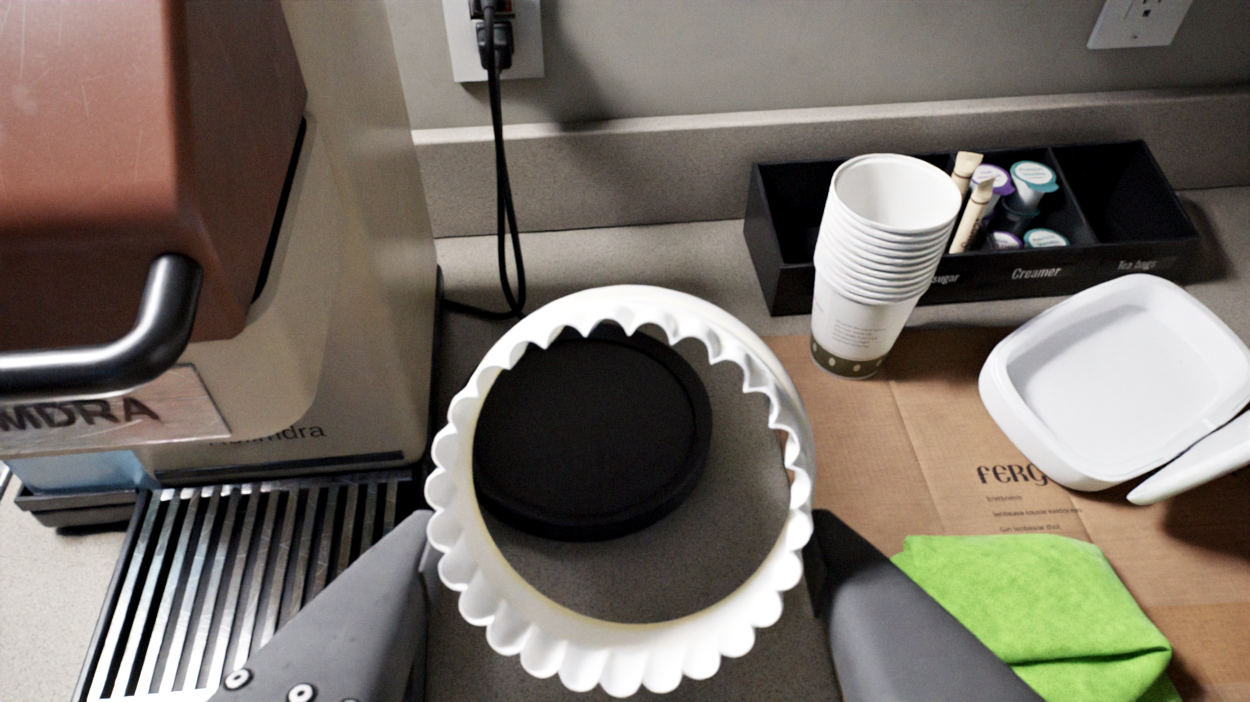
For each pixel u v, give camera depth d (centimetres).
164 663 46.6
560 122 68.2
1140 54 69.6
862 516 54.0
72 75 20.7
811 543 15.7
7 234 20.7
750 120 68.5
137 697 42.1
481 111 67.0
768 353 16.9
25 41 20.6
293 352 27.6
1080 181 73.7
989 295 67.9
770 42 65.3
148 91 20.8
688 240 73.6
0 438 26.6
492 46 53.2
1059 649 44.2
